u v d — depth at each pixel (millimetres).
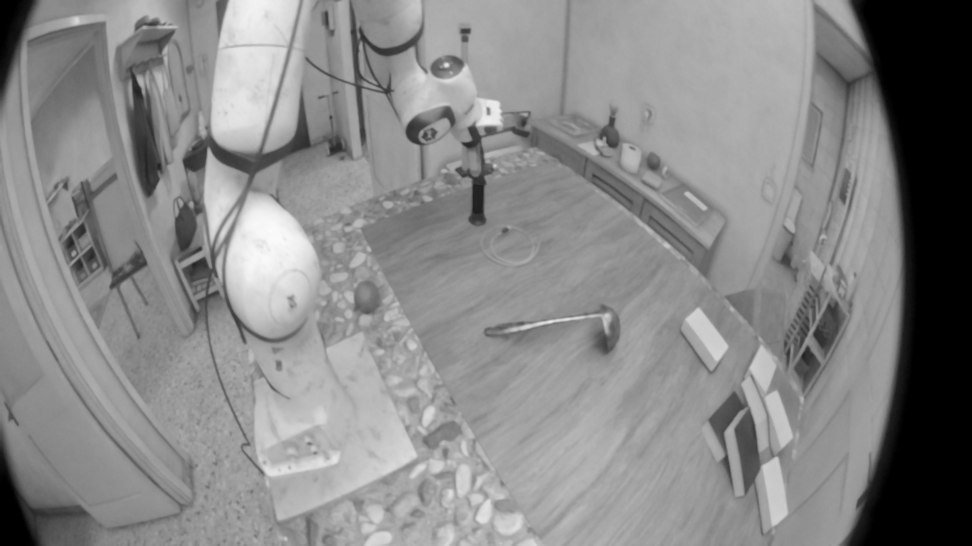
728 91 933
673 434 485
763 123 789
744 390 441
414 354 678
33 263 261
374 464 501
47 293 345
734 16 715
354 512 451
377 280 837
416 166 1852
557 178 1199
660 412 526
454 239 940
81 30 390
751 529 268
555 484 469
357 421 557
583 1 1555
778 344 749
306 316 316
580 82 1854
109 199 1332
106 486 636
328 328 729
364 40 481
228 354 1766
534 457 509
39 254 307
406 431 559
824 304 781
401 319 745
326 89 3862
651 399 551
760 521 265
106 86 802
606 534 389
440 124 637
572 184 1168
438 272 846
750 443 354
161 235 1606
